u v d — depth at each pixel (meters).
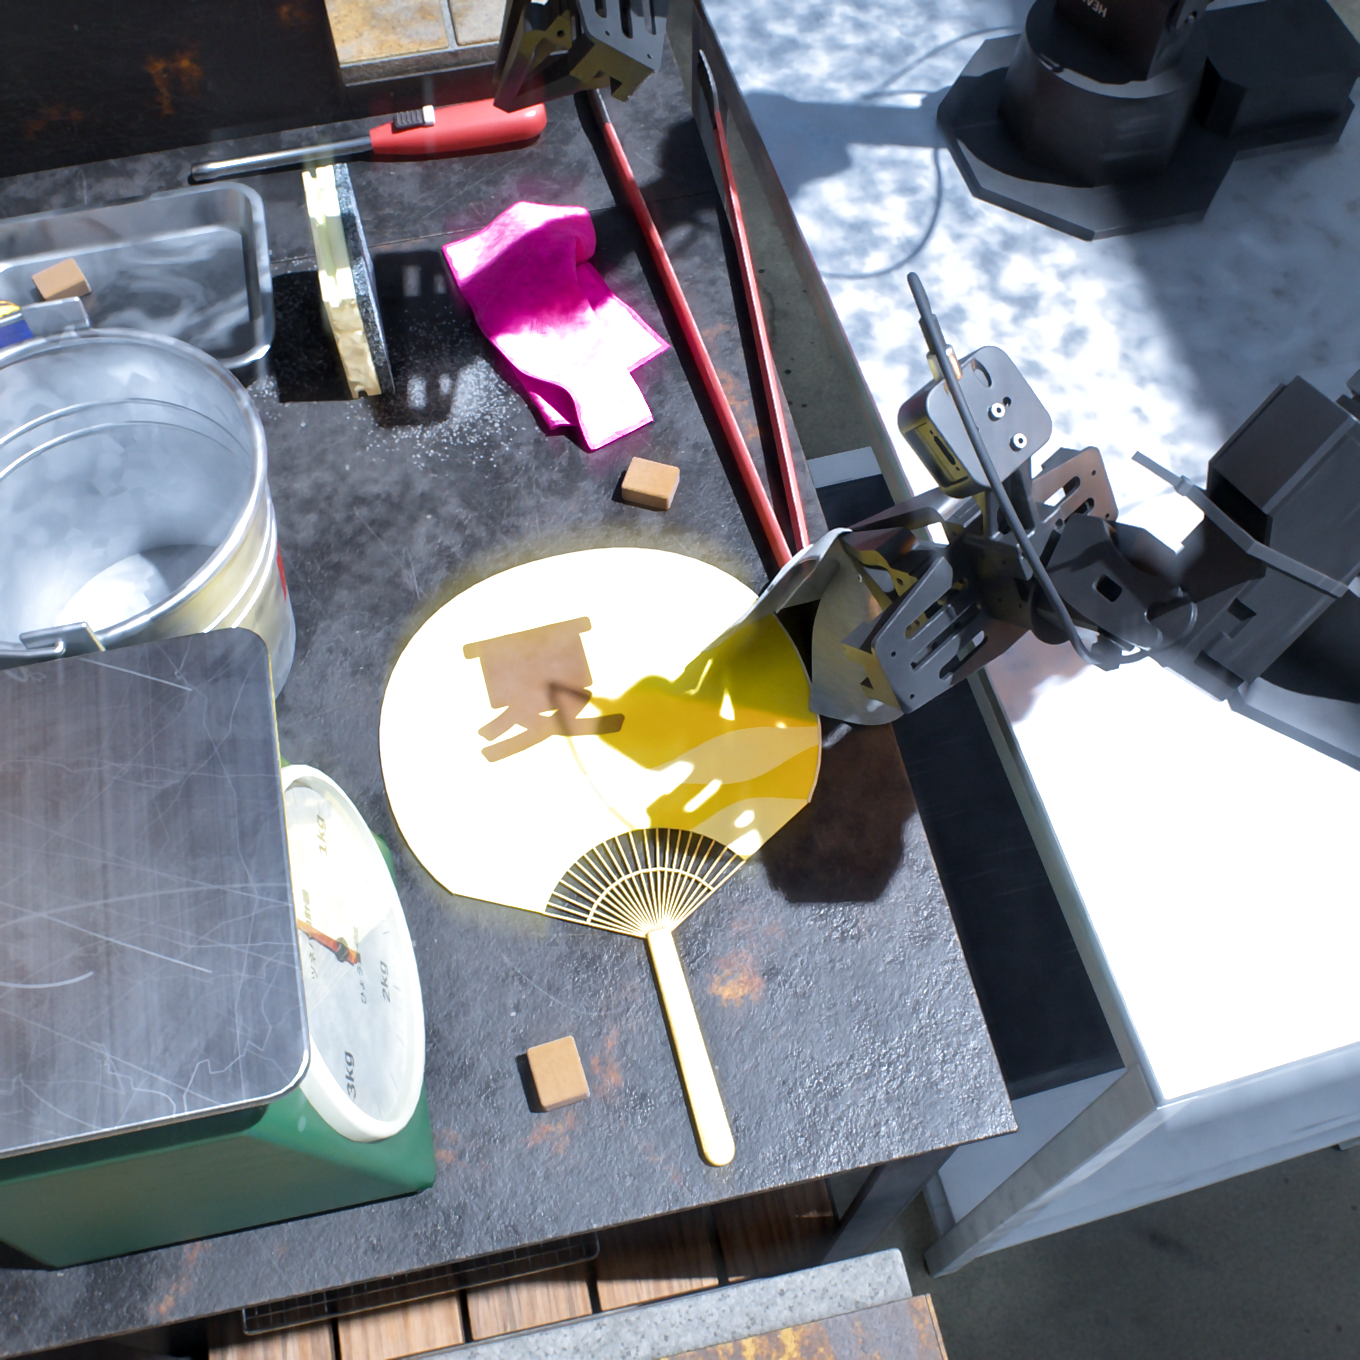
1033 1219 1.316
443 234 0.999
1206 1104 1.365
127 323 0.955
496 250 0.967
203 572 0.669
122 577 0.862
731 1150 0.708
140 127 1.016
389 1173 0.655
